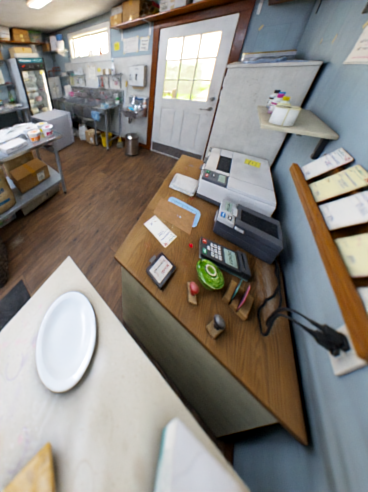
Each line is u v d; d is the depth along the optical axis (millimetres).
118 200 1867
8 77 3365
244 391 445
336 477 297
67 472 281
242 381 410
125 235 1481
